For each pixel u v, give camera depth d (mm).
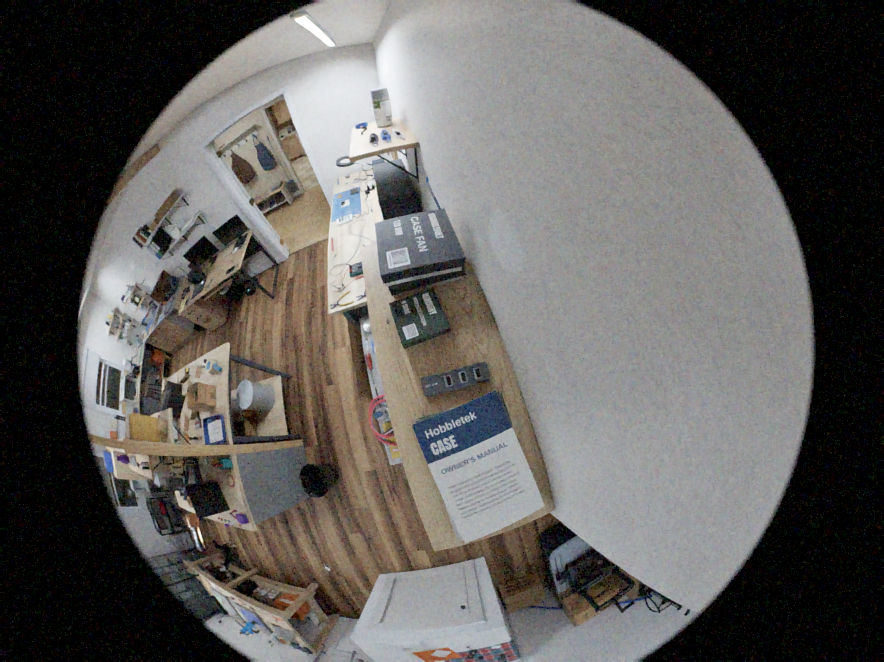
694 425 62
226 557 812
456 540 258
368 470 1636
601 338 139
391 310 344
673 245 60
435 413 320
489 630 487
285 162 2201
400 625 585
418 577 1201
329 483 1391
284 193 2570
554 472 264
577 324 165
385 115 480
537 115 96
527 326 261
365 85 828
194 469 682
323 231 2536
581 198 109
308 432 1719
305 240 2496
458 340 363
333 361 1944
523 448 307
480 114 158
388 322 373
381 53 376
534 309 232
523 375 313
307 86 608
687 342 67
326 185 1712
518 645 483
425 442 295
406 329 334
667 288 73
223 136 967
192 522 807
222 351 1032
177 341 1764
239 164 1631
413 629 549
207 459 773
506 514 258
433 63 154
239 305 2178
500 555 1362
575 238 133
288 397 1817
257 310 2141
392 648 387
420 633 519
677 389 76
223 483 738
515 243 222
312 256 2383
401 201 691
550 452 269
